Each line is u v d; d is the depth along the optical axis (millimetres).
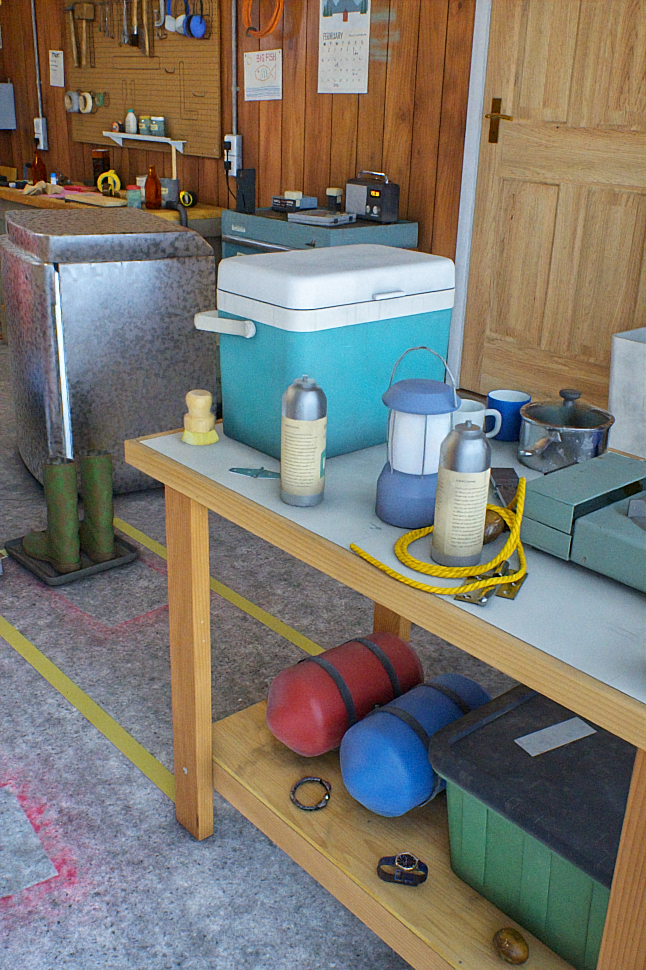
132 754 2251
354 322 1615
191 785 1963
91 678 2535
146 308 3450
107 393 3497
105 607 2882
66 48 5531
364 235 3617
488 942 1536
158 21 4702
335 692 1883
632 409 2604
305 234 3610
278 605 2925
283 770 1909
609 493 1501
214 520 3486
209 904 1846
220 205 4769
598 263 3257
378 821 1783
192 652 1831
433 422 1374
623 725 1033
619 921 1168
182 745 1952
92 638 2718
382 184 3689
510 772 1533
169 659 2631
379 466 1659
